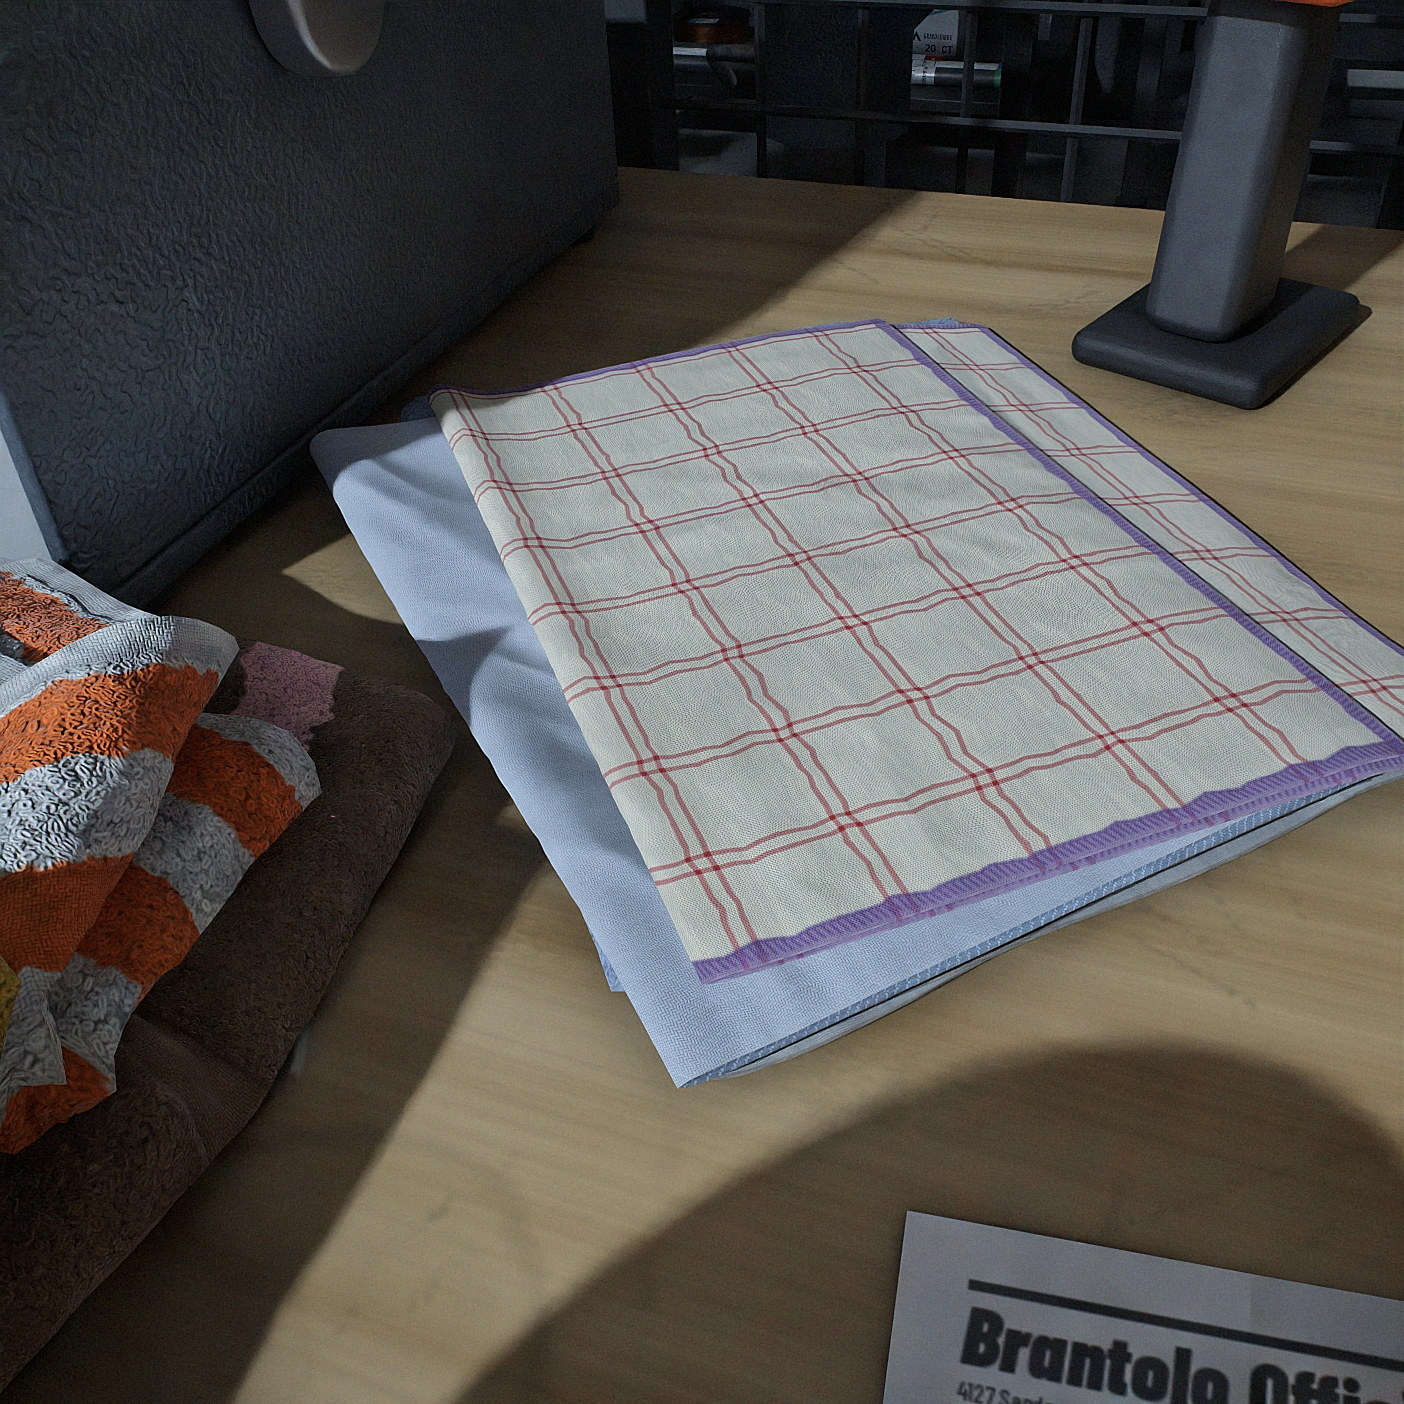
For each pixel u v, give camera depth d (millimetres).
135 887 244
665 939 256
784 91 921
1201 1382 202
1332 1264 216
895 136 941
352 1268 223
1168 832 274
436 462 396
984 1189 229
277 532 401
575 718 308
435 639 330
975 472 383
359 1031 260
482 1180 234
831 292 520
